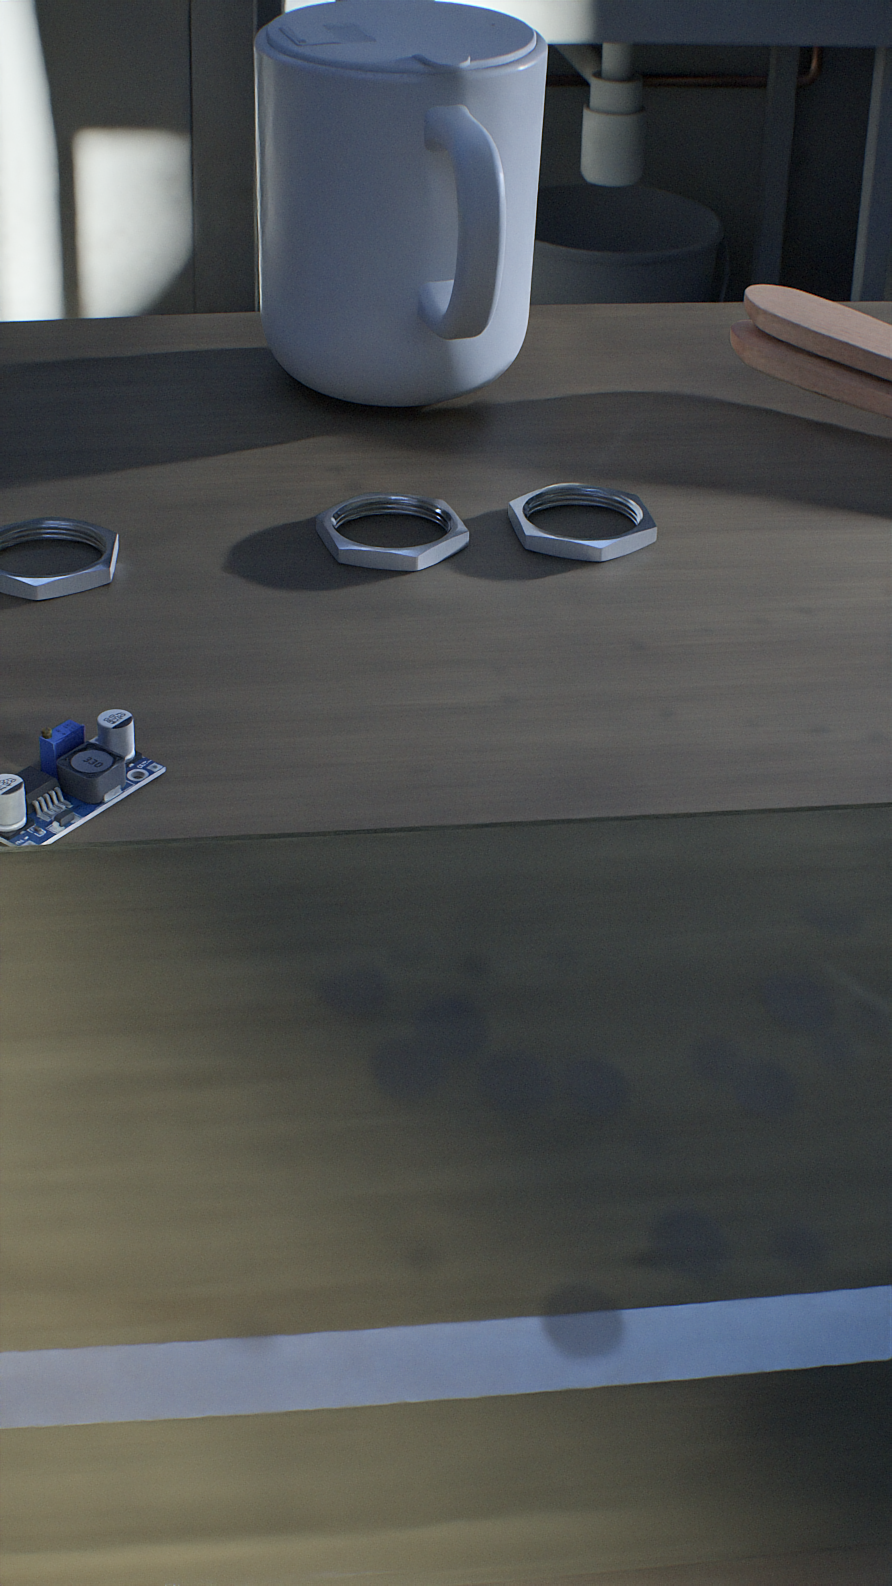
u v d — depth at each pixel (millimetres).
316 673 578
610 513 659
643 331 779
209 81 2943
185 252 3057
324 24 683
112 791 524
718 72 3020
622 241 2900
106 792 522
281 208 683
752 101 3047
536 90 673
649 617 607
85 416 708
